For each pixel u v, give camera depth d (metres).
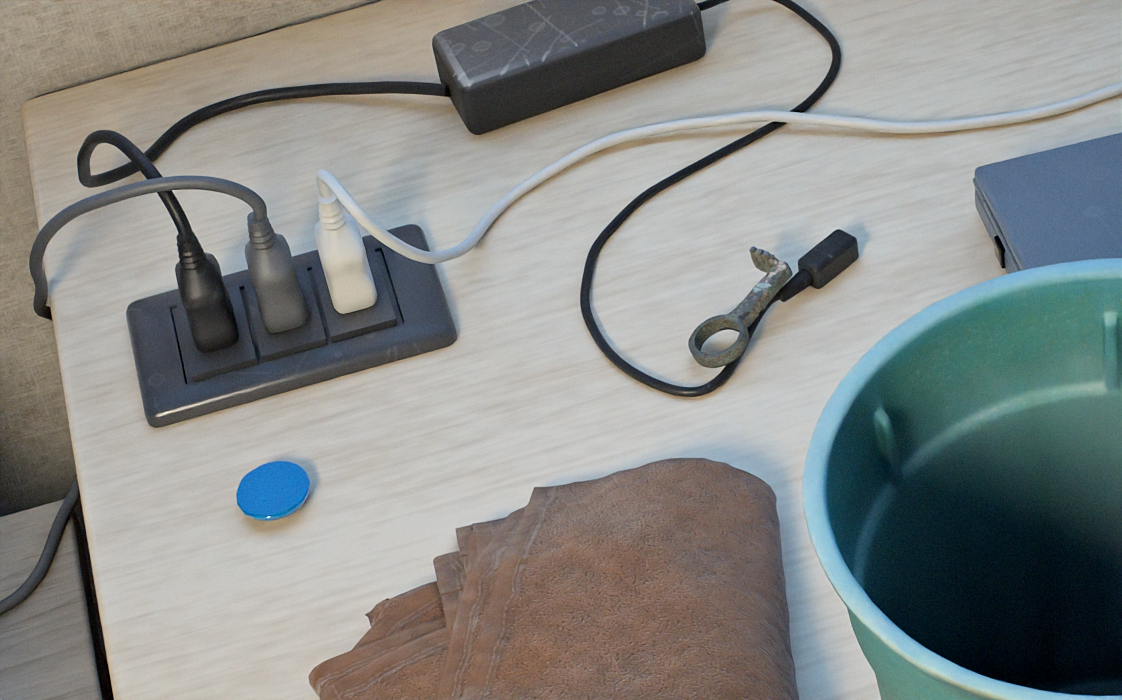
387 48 1.171
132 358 1.050
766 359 0.994
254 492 0.975
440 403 1.004
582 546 0.896
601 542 0.896
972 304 0.767
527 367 1.011
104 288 1.083
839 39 1.126
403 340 1.023
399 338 1.023
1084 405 0.792
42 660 1.106
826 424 0.741
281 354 1.027
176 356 1.036
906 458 0.779
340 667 0.898
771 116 1.085
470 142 1.114
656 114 1.108
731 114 1.089
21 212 1.241
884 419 0.760
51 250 1.106
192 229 1.101
